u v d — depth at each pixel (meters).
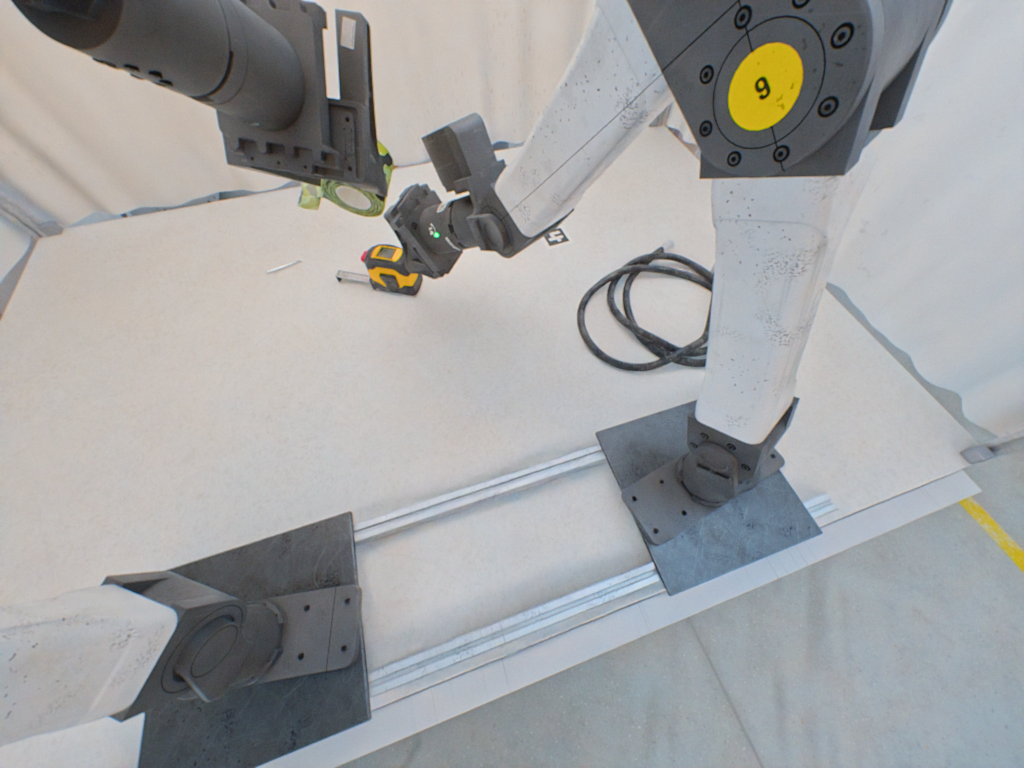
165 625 0.219
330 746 0.333
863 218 0.532
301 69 0.225
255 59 0.193
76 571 0.399
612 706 0.965
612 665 1.008
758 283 0.205
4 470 0.453
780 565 0.407
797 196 0.159
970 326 0.467
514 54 0.682
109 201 0.674
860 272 0.574
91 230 0.672
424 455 0.465
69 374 0.521
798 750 0.924
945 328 0.493
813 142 0.135
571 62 0.205
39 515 0.427
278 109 0.221
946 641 1.037
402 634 0.372
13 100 0.541
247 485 0.445
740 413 0.273
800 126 0.135
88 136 0.595
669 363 0.515
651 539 0.383
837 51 0.117
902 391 0.513
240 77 0.190
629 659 1.014
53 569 0.400
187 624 0.233
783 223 0.173
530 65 0.714
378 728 0.339
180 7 0.155
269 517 0.427
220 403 0.500
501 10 0.634
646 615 0.383
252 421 0.487
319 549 0.386
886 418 0.492
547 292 0.601
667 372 0.526
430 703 0.348
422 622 0.377
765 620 1.060
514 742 0.930
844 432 0.482
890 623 1.058
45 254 0.641
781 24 0.122
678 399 0.505
